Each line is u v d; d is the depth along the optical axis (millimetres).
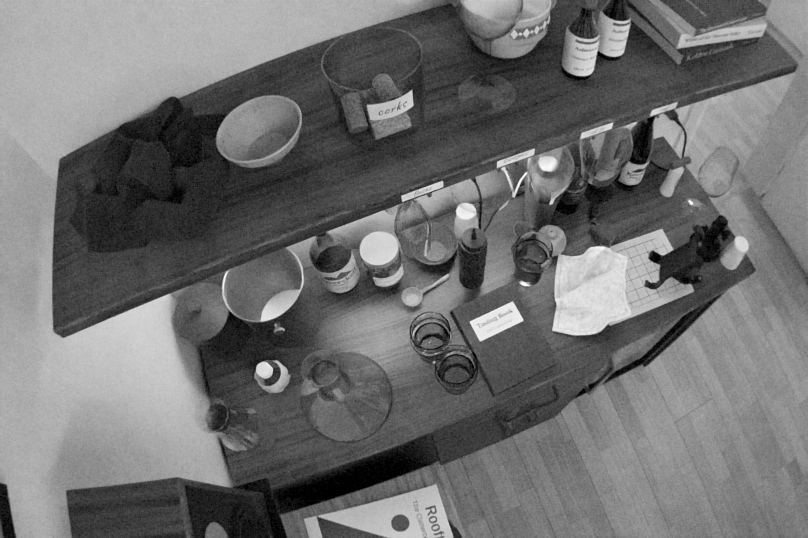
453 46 678
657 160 1233
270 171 608
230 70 706
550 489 1675
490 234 1188
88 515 402
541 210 1102
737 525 1459
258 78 695
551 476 1697
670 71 621
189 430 933
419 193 583
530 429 1792
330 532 1053
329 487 1413
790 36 2618
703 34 594
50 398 534
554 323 1064
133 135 641
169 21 594
